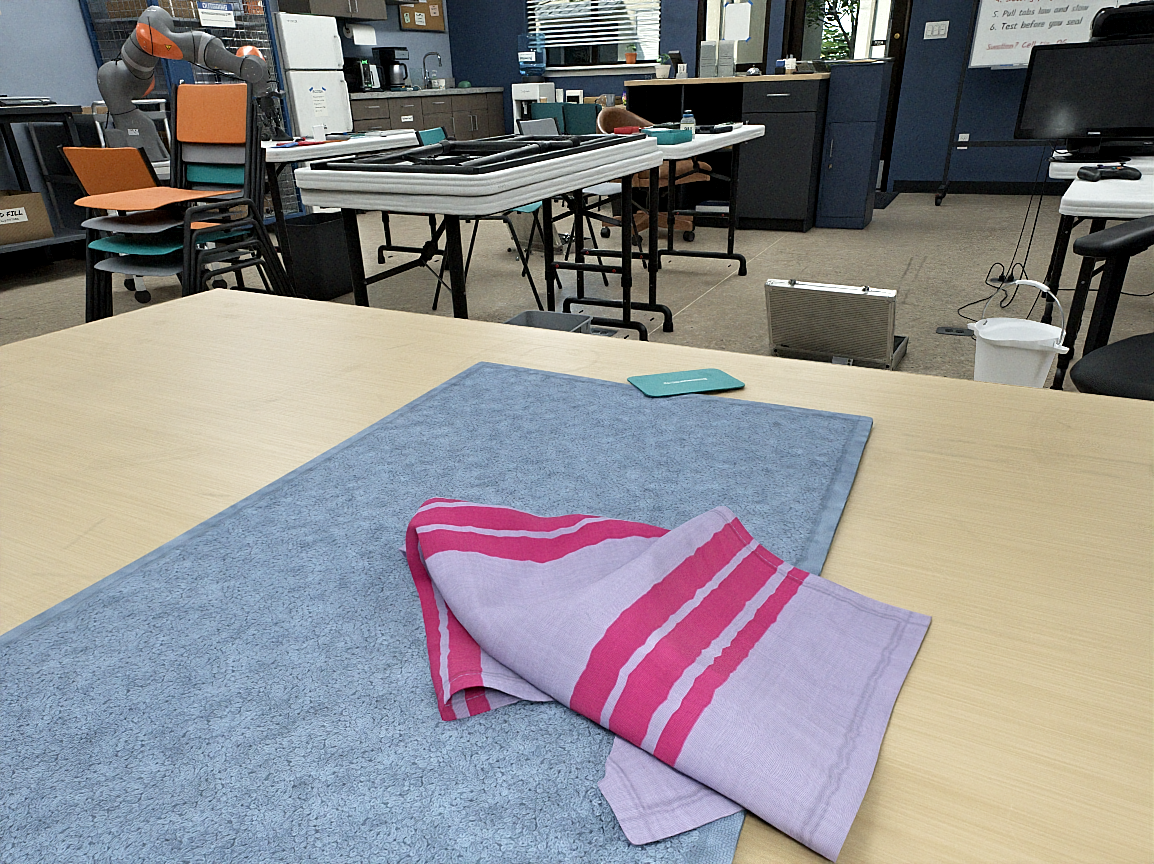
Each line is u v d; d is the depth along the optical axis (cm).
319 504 47.1
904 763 29.0
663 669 29.2
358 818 27.0
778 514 44.4
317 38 585.9
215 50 360.2
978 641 34.9
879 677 32.8
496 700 31.6
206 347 77.7
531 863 25.3
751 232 535.2
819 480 48.0
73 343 80.1
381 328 82.2
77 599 39.2
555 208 661.9
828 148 519.6
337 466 51.7
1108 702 31.5
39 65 484.1
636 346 74.2
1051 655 34.0
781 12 665.9
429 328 81.7
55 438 58.4
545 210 309.0
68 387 68.3
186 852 26.1
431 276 443.8
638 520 44.3
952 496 46.6
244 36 575.6
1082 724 30.5
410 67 768.0
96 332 83.5
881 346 270.5
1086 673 33.0
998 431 54.6
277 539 43.6
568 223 592.0
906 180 669.5
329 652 34.8
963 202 615.3
